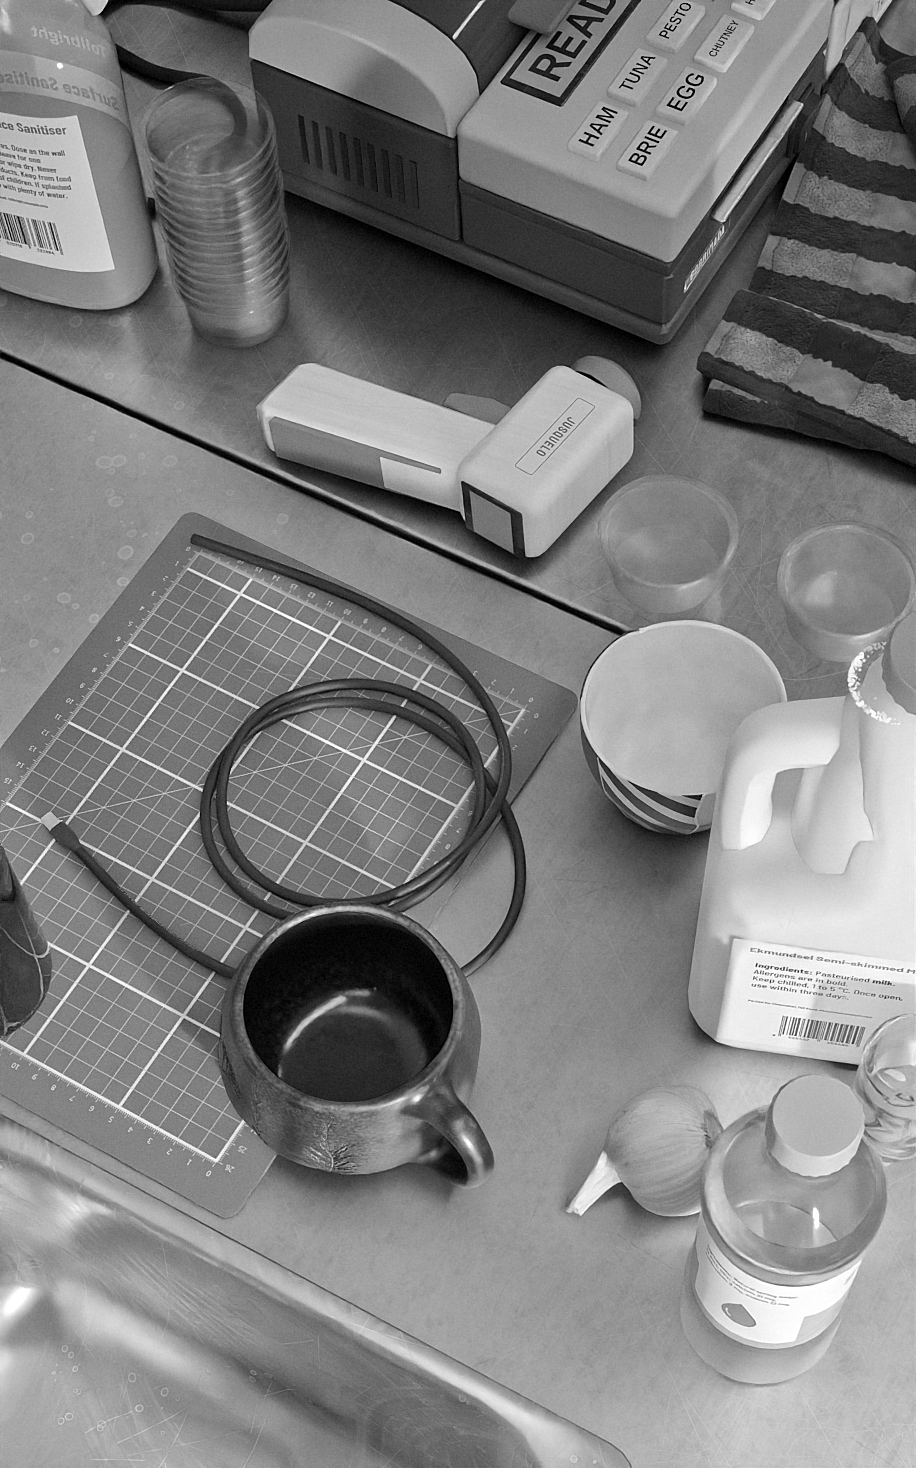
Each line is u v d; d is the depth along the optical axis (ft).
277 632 3.426
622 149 3.395
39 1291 3.482
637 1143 2.898
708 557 3.473
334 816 3.291
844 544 3.476
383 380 3.632
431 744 3.337
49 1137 3.105
